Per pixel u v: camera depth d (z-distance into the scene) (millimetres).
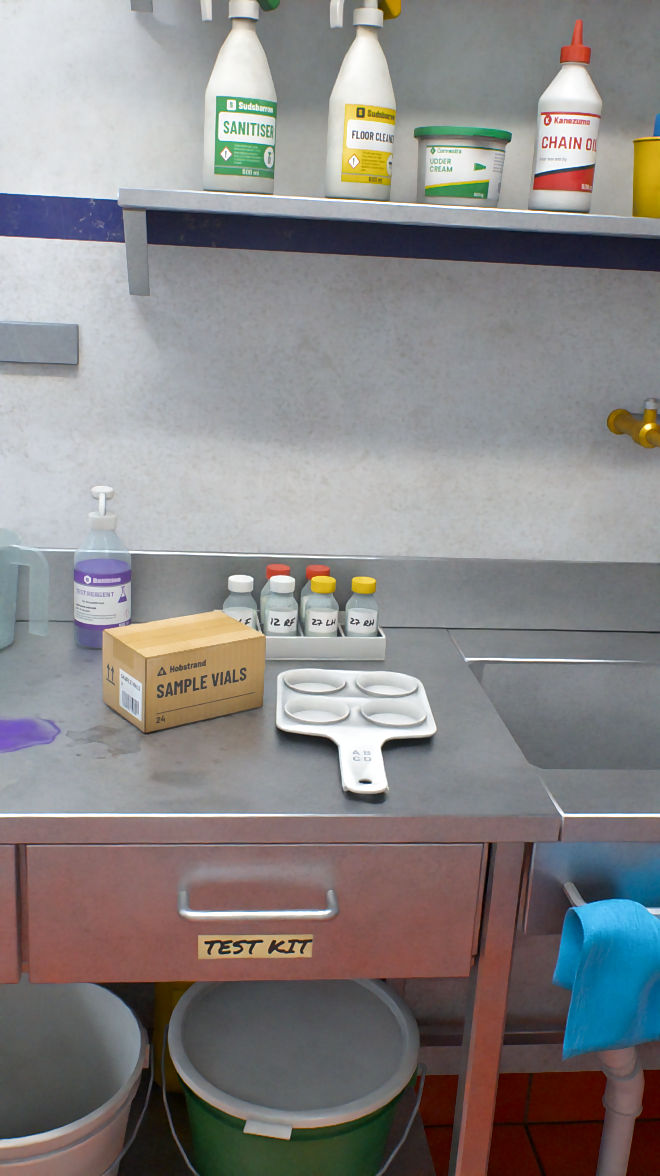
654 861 1132
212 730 1235
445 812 1085
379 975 1135
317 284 1458
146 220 1415
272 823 1065
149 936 1097
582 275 1487
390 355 1494
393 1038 1377
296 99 1391
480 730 1272
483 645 1542
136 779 1116
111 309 1443
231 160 1269
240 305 1457
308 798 1097
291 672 1357
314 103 1394
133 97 1372
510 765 1191
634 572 1603
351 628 1458
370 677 1371
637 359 1528
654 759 1563
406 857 1098
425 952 1133
